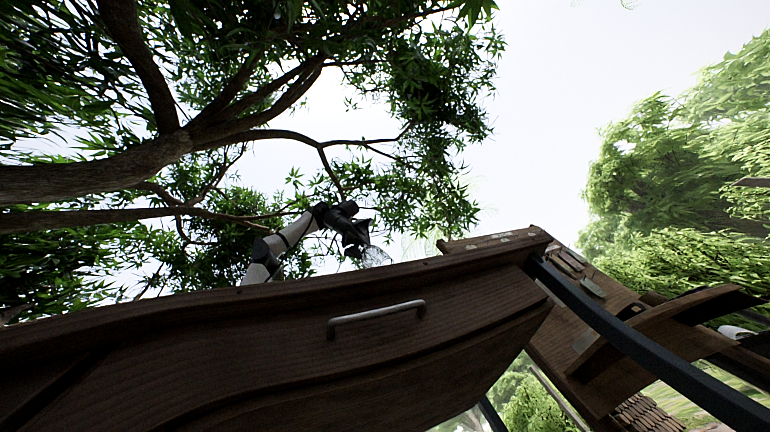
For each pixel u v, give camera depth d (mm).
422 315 326
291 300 317
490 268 459
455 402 476
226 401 204
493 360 395
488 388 534
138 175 1966
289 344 265
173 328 252
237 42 4017
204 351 234
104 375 214
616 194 7020
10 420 203
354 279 340
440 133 6480
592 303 373
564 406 3726
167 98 2152
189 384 206
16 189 1604
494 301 362
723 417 279
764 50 6538
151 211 3322
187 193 5447
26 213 2553
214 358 229
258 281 618
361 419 320
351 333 293
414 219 7316
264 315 294
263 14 3890
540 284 1063
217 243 6000
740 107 6874
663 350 308
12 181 1604
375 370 264
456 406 508
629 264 5095
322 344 273
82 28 3548
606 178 6728
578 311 383
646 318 686
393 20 2665
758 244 4087
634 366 774
